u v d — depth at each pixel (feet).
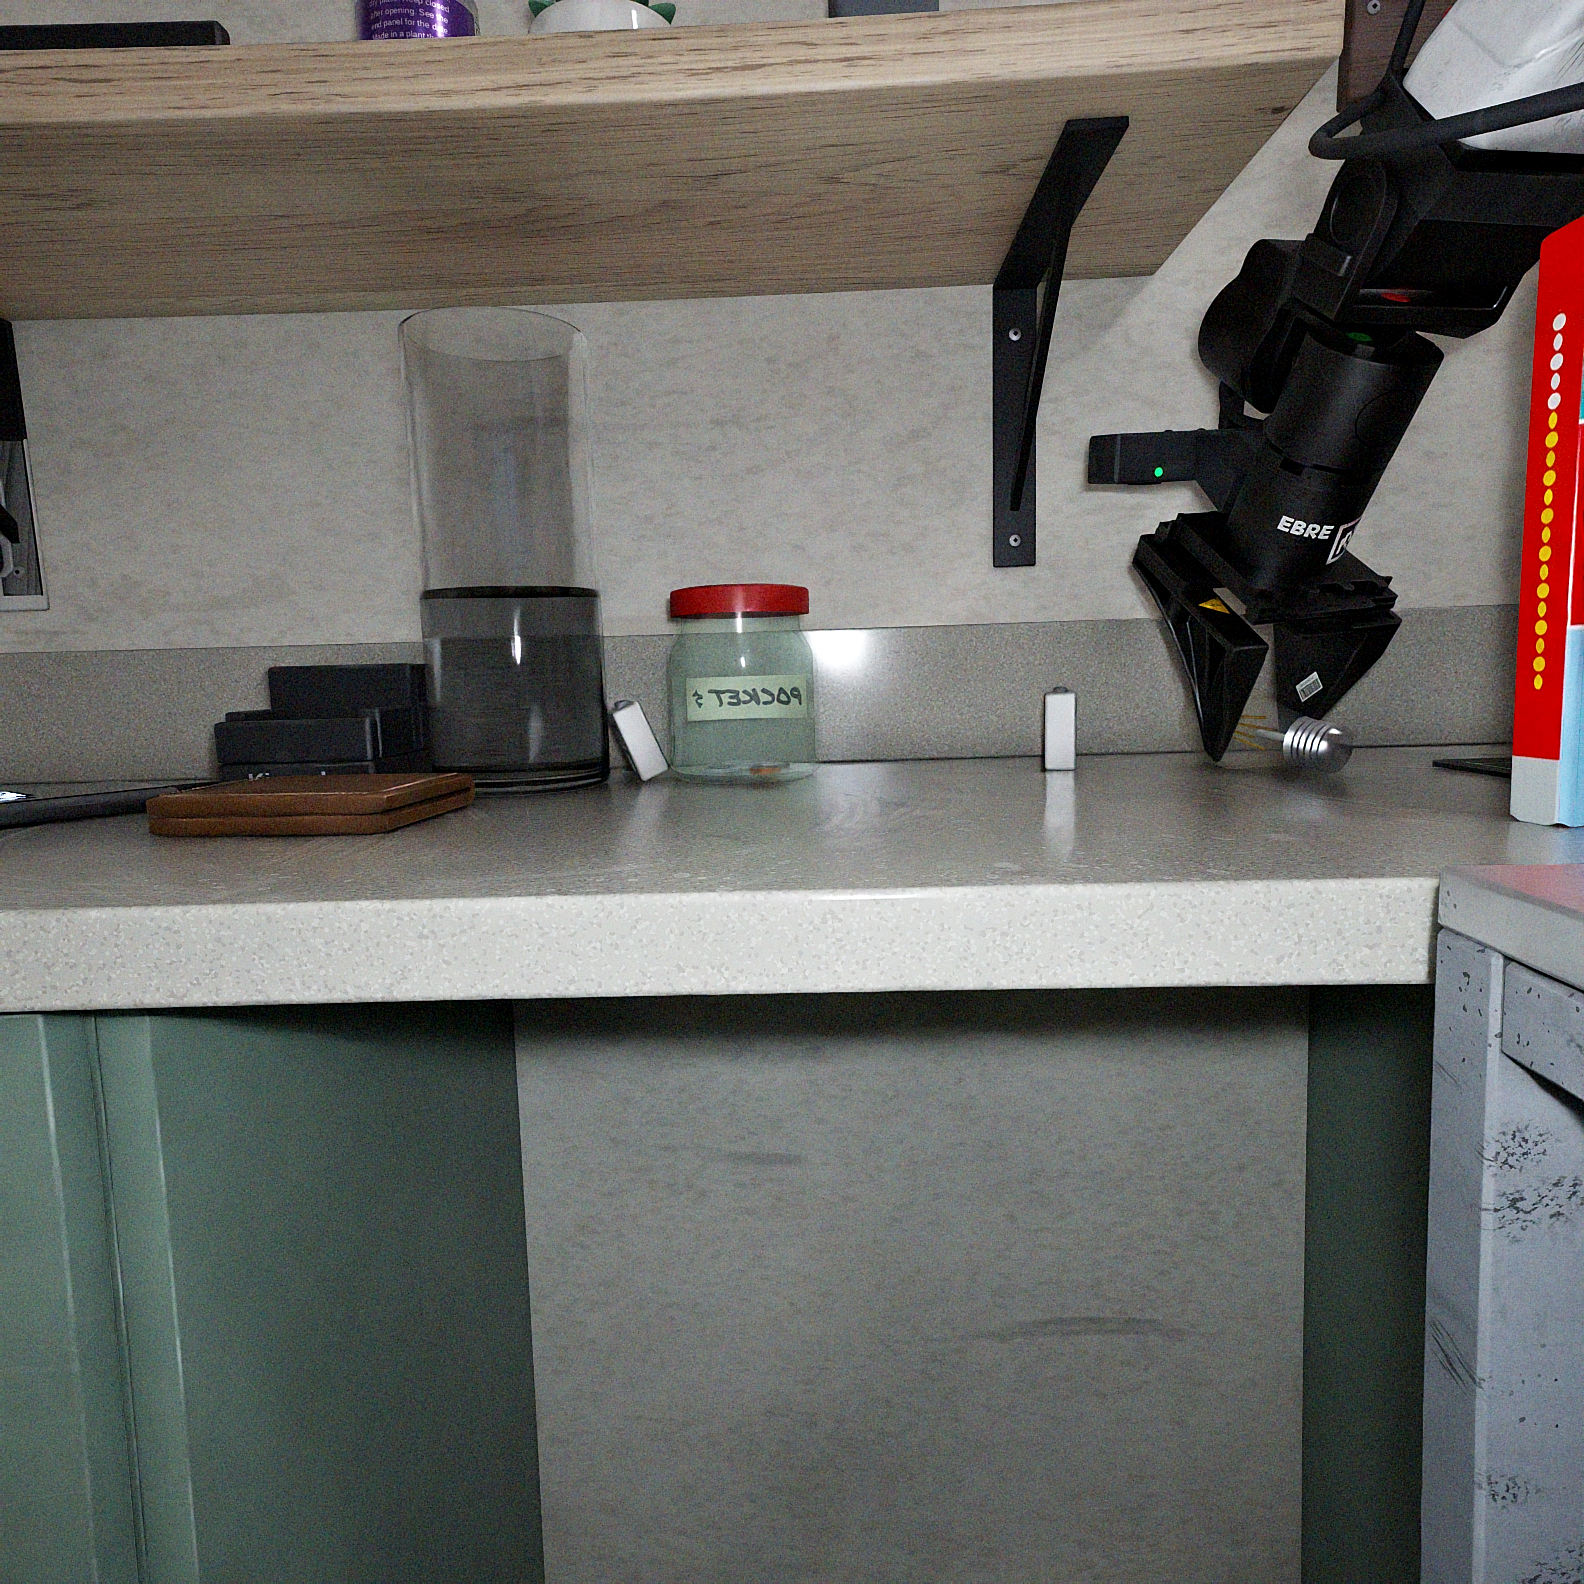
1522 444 2.208
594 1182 2.485
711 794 1.775
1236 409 1.905
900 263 2.065
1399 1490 2.069
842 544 2.282
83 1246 1.135
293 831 1.446
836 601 2.298
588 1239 2.503
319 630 2.347
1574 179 1.290
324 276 2.055
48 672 2.314
